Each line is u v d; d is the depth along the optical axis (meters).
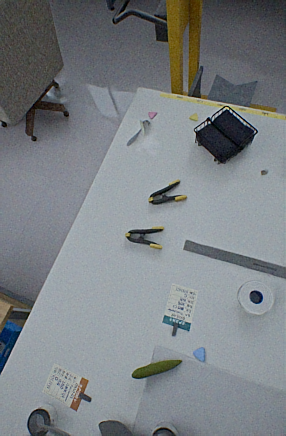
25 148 2.455
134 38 2.725
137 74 2.553
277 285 0.959
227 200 1.095
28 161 2.400
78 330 1.012
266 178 1.102
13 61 1.772
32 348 1.015
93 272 1.079
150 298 1.011
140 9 2.860
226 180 1.126
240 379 0.879
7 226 2.205
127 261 1.073
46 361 0.992
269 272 0.973
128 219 1.134
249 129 1.106
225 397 0.869
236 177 1.123
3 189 2.337
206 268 1.017
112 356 0.963
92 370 0.958
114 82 2.563
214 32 2.584
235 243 1.032
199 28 1.546
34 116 2.572
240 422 0.841
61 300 1.060
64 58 2.783
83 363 0.970
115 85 2.548
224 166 1.149
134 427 0.879
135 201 1.157
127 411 0.899
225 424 0.845
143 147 1.244
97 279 1.067
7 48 1.672
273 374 0.872
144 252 1.075
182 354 0.929
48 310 1.055
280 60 2.352
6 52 1.682
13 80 1.866
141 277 1.043
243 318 0.940
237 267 1.001
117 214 1.149
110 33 2.805
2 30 1.570
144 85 2.493
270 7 2.583
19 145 2.478
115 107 2.457
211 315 0.959
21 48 1.773
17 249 2.120
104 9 2.951
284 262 0.982
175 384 0.903
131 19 2.828
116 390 0.925
